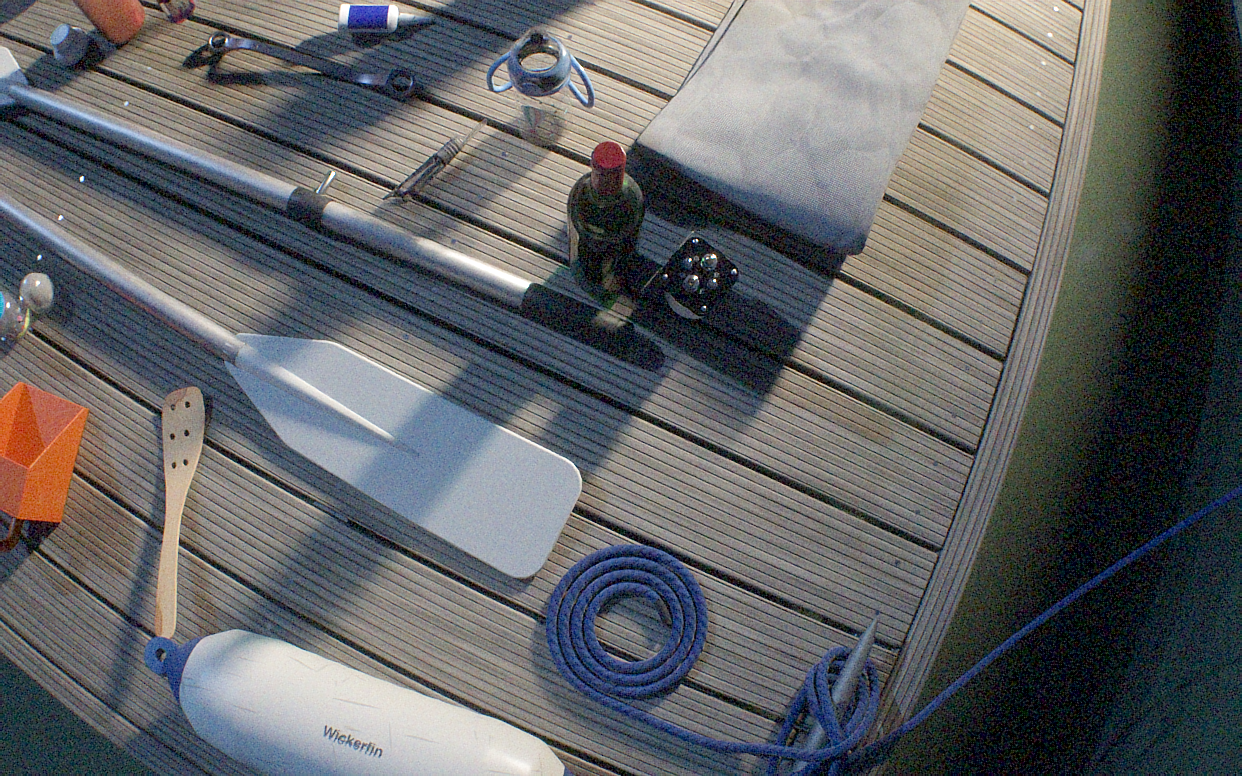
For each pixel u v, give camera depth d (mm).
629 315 965
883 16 966
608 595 895
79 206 985
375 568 907
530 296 928
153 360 947
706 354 958
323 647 890
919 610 908
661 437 939
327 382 922
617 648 896
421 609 900
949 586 910
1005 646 951
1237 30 1540
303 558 907
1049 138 1022
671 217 988
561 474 903
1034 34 1056
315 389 920
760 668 893
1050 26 1061
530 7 1041
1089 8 1071
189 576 900
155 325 955
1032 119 1026
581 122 1009
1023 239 992
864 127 907
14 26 1048
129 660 877
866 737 877
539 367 968
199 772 855
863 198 886
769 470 936
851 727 813
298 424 921
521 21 1036
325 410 916
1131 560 979
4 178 994
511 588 906
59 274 967
